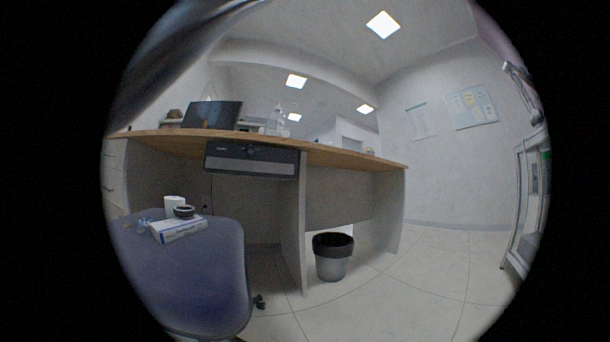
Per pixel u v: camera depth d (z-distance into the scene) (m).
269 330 0.141
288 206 0.588
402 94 1.590
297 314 0.265
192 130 0.210
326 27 0.908
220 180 0.682
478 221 0.527
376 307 0.288
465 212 0.724
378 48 1.183
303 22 0.795
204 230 0.169
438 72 0.883
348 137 3.695
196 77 0.575
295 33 0.985
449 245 0.583
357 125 3.947
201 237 0.137
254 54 0.949
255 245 0.746
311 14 0.663
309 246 1.010
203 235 0.148
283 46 1.163
